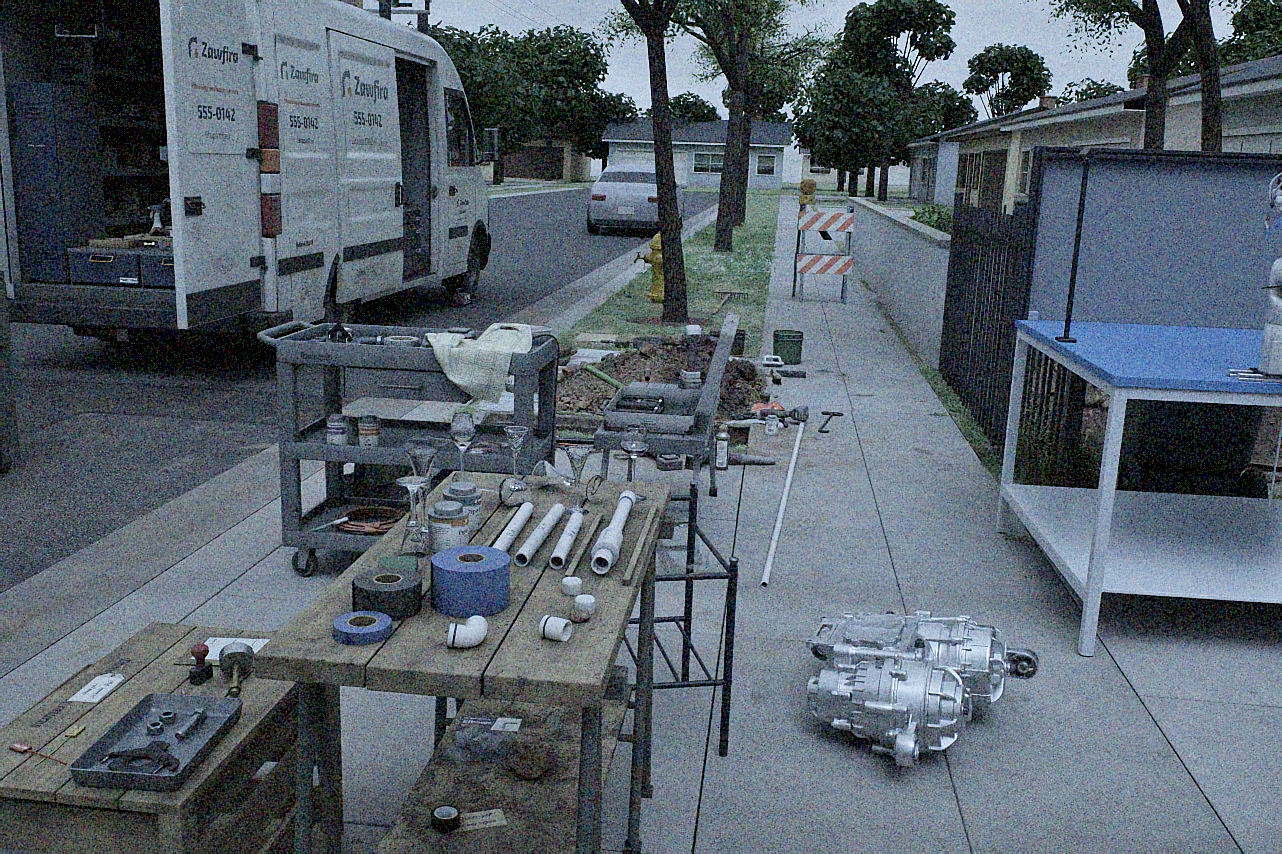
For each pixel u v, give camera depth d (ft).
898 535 15.474
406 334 13.728
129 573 13.311
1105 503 11.387
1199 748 9.944
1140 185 14.702
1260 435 20.965
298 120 24.434
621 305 39.240
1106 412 21.503
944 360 27.304
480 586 5.828
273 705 6.947
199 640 7.794
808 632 12.138
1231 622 12.818
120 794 5.942
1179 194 14.680
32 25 24.817
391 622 5.627
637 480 17.708
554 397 13.270
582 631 5.738
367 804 8.651
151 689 7.097
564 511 7.547
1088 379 11.999
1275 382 10.985
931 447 20.486
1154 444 16.555
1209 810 8.969
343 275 27.281
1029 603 13.178
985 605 13.070
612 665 5.573
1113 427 11.216
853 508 16.636
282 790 7.463
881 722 9.332
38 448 18.547
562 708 8.347
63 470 17.353
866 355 30.402
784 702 10.532
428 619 5.820
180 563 13.625
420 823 6.850
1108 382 11.243
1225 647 12.123
